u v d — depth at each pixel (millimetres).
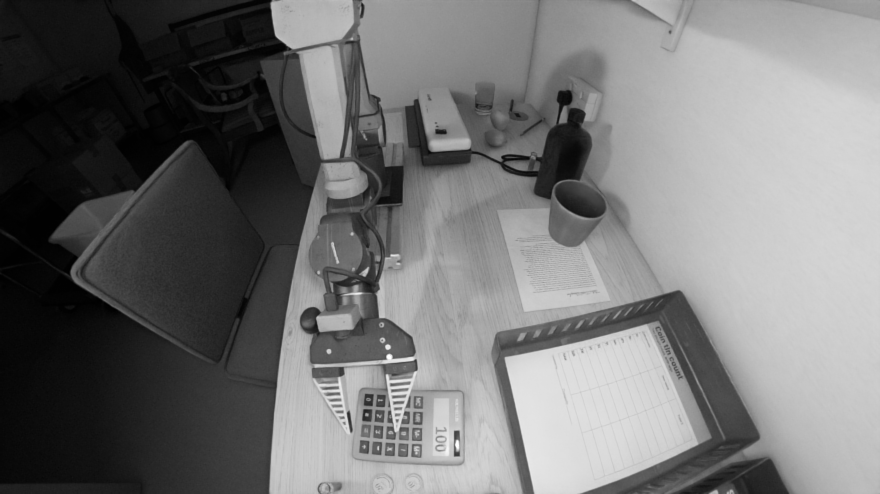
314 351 325
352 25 230
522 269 514
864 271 163
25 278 1301
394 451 316
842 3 118
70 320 1119
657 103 429
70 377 914
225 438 865
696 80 336
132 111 2482
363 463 316
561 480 291
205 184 613
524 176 692
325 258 285
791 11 185
